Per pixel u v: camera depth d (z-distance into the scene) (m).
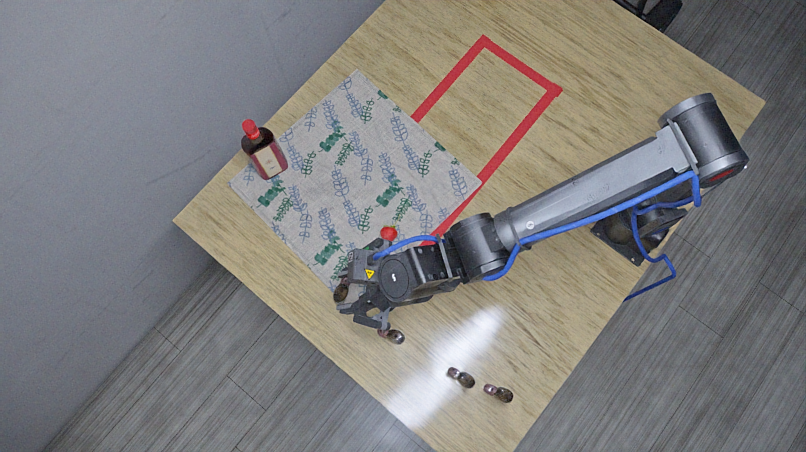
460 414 0.959
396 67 1.134
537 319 0.999
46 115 0.961
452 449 0.944
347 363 0.983
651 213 0.892
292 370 1.760
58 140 1.017
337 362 0.984
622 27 1.153
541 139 1.089
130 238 1.393
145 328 1.762
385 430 1.710
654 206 0.831
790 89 1.994
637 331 1.779
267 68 1.417
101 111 1.058
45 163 1.025
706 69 1.125
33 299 1.235
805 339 1.765
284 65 1.471
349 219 1.051
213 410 1.731
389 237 1.016
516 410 0.960
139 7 0.979
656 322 1.785
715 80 1.119
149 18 1.013
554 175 1.070
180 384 1.752
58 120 0.989
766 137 1.947
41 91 0.924
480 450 0.944
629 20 1.157
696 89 1.114
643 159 0.649
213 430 1.715
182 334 1.792
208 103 1.310
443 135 1.094
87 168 1.121
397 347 0.990
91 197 1.184
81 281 1.338
